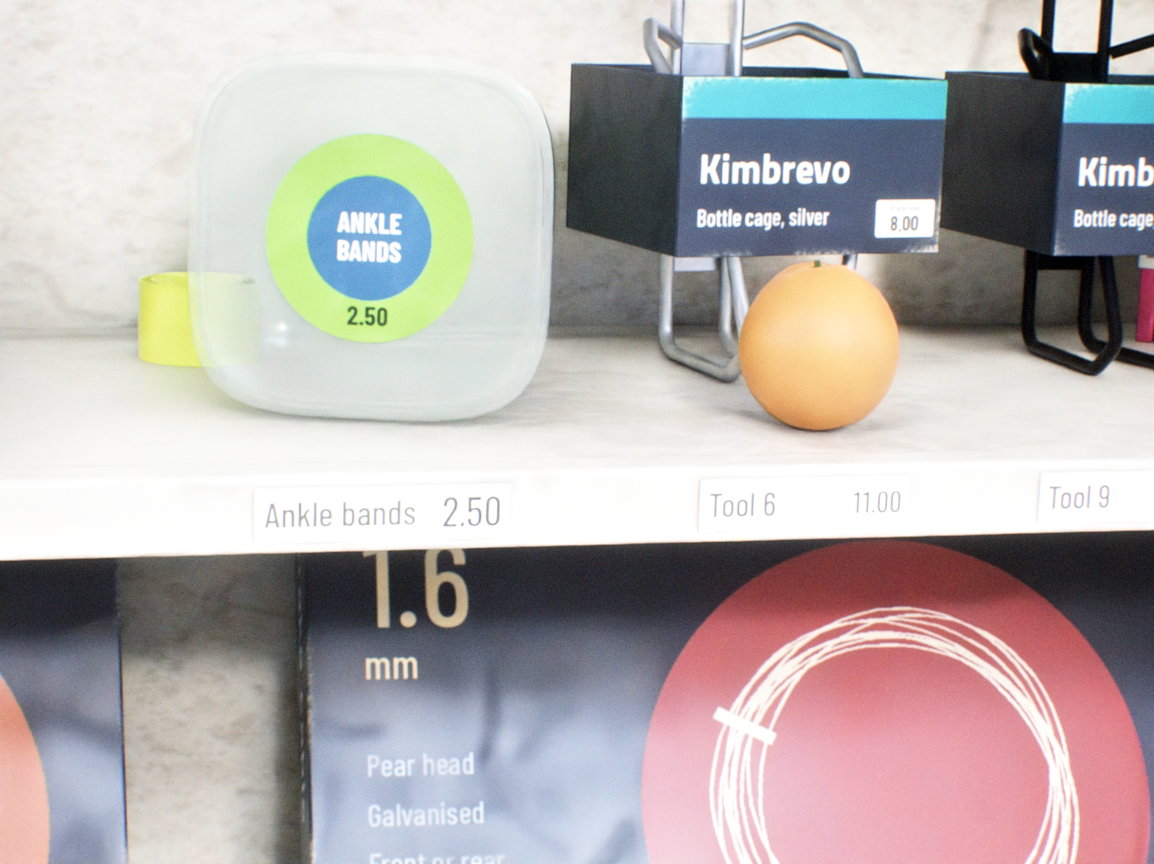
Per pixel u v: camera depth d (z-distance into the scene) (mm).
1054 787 860
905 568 870
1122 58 944
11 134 849
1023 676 868
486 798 823
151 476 617
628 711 839
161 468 626
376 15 871
